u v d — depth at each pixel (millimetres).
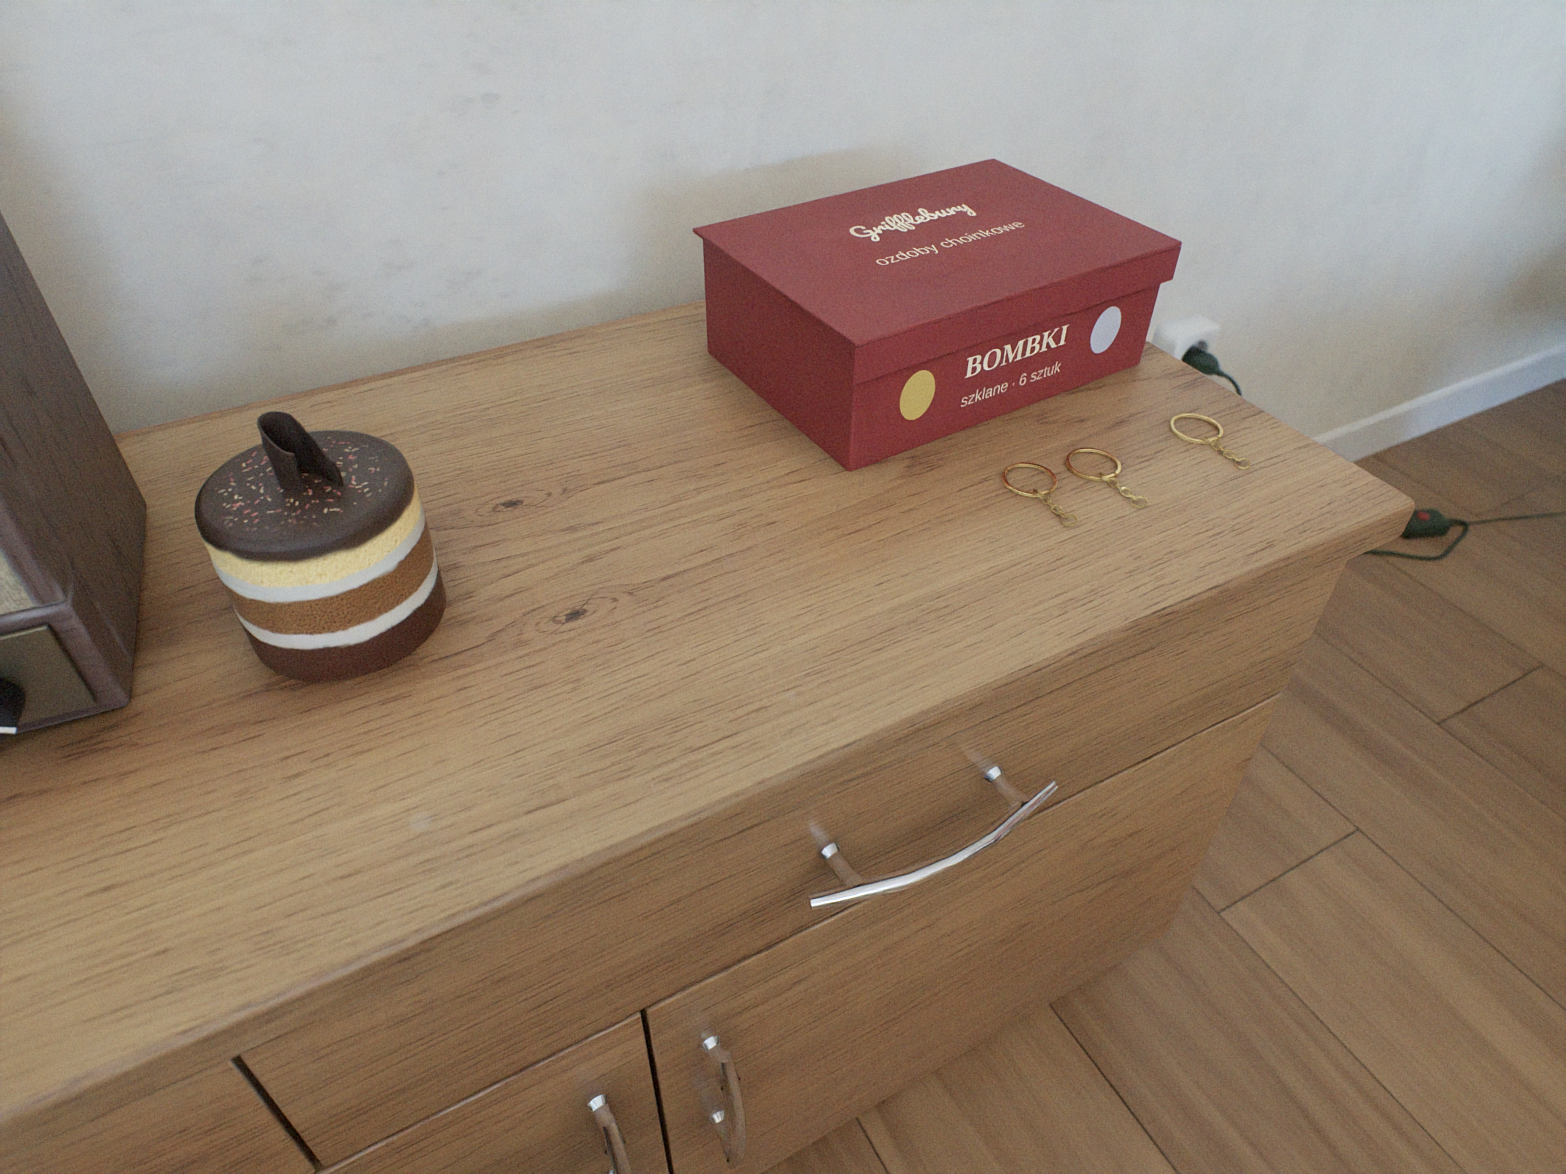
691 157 738
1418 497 1433
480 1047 438
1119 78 885
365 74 609
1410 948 915
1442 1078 829
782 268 569
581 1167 557
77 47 538
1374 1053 843
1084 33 840
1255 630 575
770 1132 666
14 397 386
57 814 387
